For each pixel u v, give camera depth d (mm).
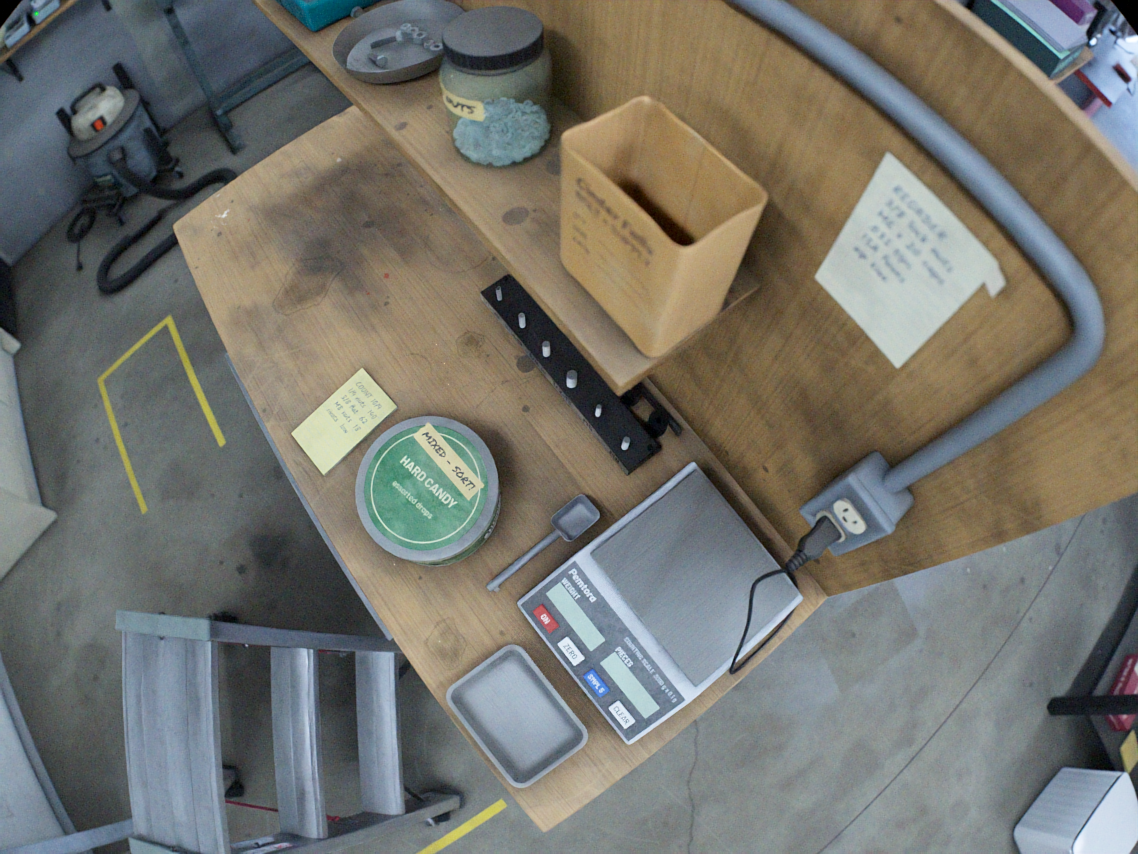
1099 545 1606
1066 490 288
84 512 1617
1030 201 215
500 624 687
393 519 659
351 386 767
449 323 801
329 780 1413
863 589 1581
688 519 661
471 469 677
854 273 362
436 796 1339
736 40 308
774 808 1401
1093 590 1557
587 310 447
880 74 232
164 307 1848
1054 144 183
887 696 1487
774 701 1493
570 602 654
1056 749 1396
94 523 1607
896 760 1427
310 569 1588
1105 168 165
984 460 348
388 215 858
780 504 668
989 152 219
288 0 554
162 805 717
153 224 1949
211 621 811
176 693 778
